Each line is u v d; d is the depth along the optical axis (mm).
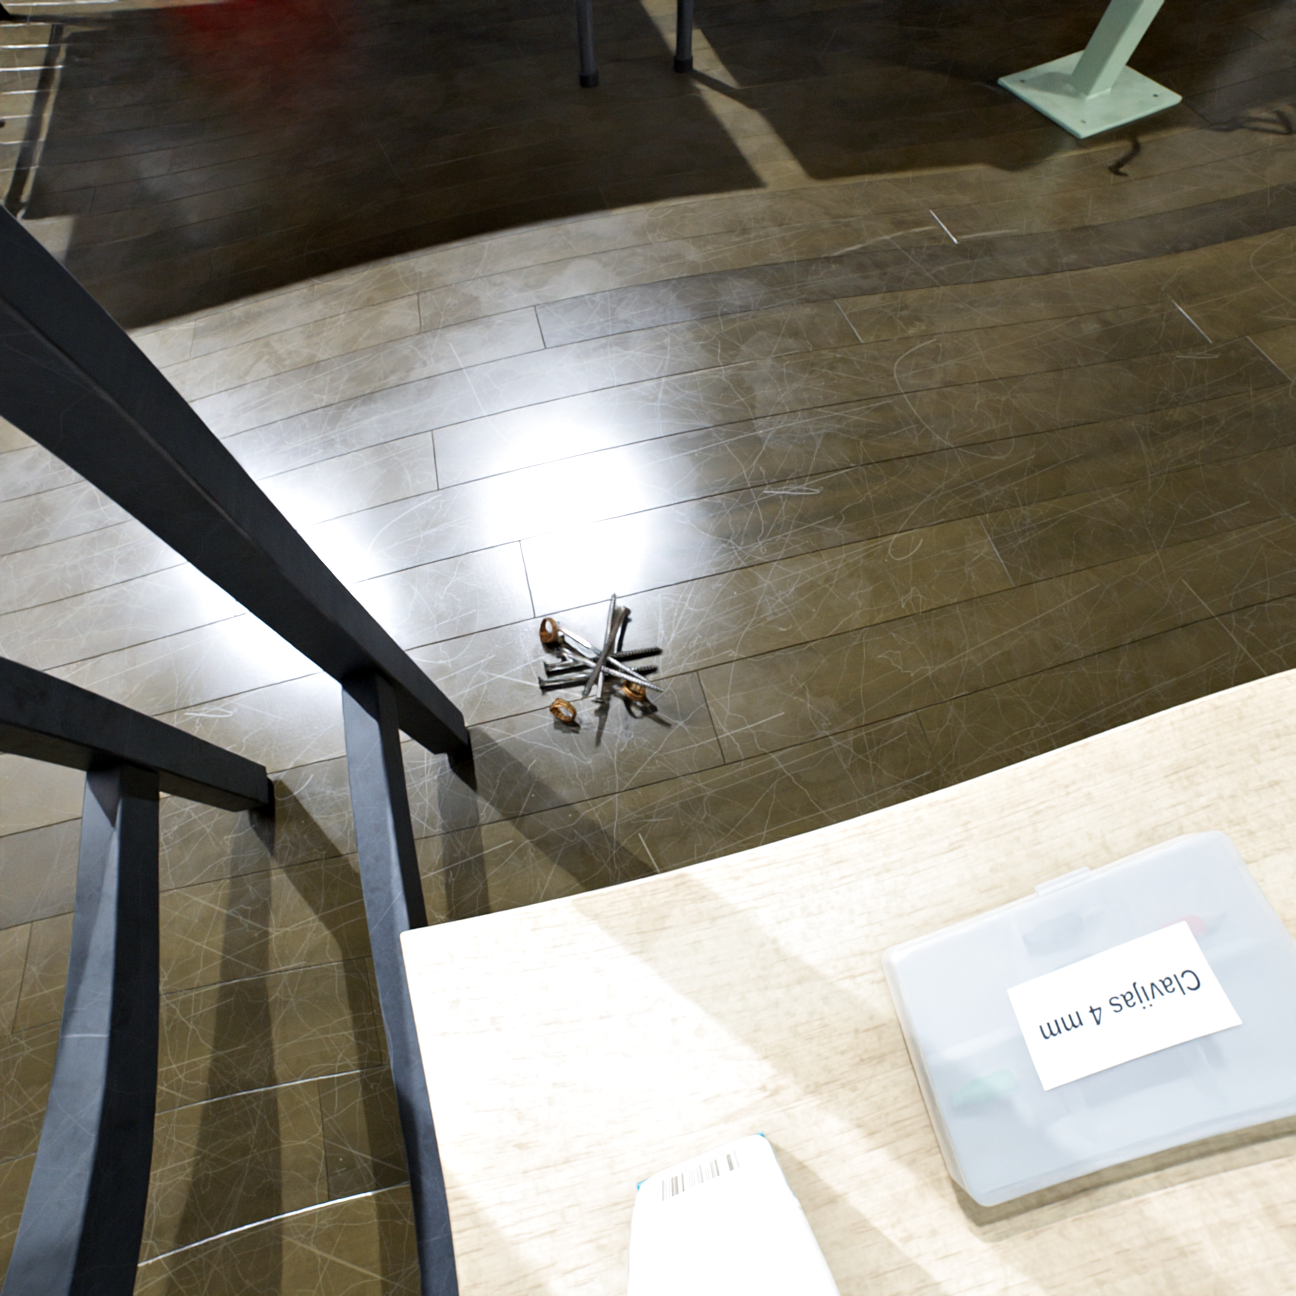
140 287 791
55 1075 274
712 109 911
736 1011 256
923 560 571
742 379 662
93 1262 255
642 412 647
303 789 505
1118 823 279
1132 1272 214
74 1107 269
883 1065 244
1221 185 801
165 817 497
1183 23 973
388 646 360
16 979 447
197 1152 399
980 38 990
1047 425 633
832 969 261
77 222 861
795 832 482
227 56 1058
